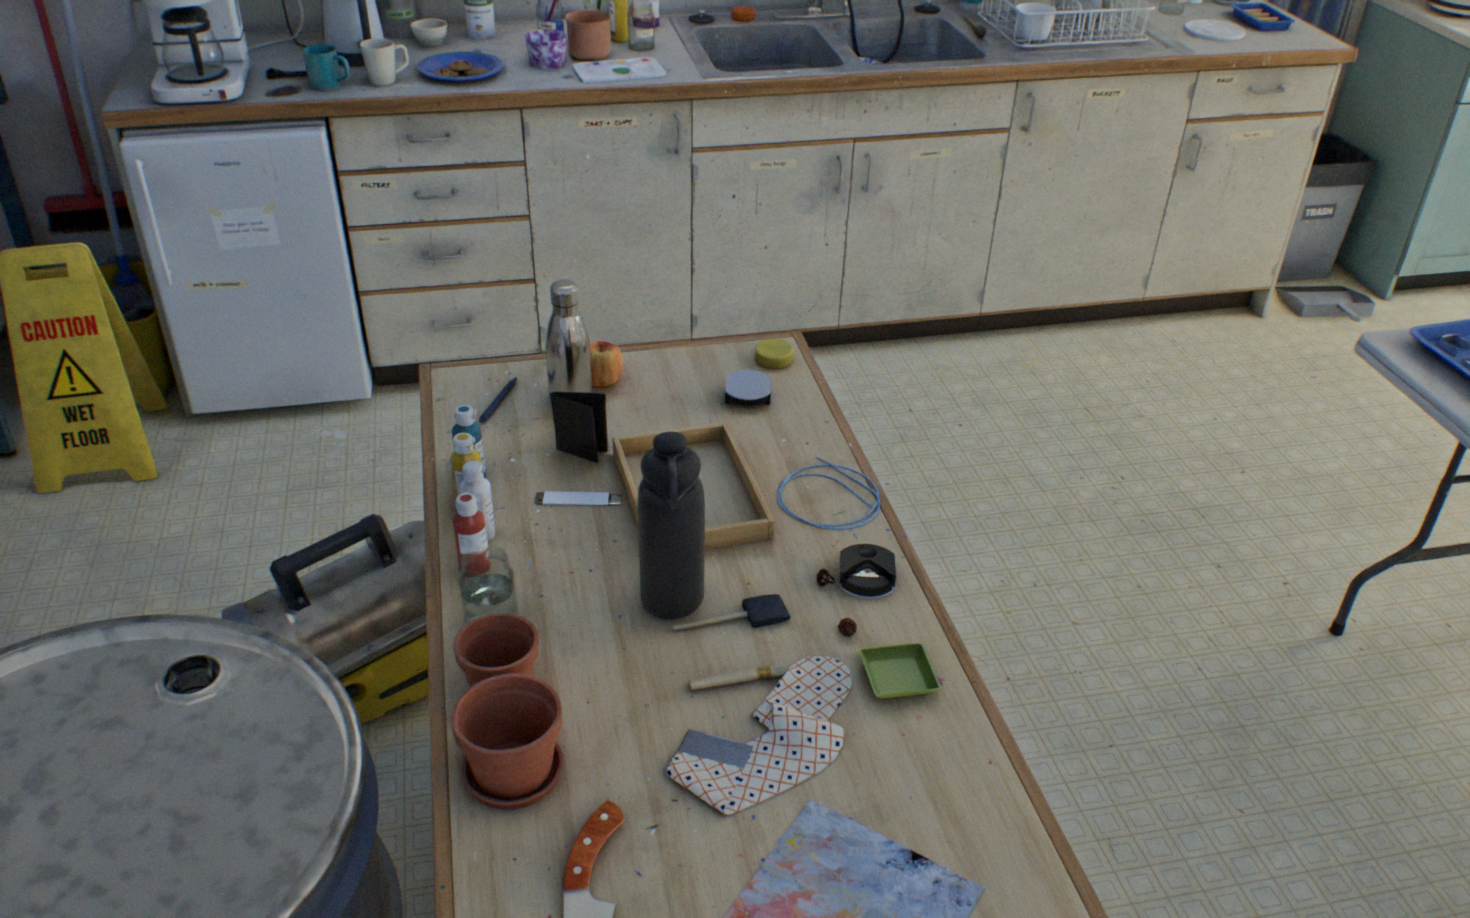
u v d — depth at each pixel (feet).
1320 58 12.088
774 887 4.535
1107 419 12.208
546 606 5.712
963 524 10.822
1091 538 10.709
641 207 11.587
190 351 11.300
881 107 11.524
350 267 11.390
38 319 10.405
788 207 11.904
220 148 10.332
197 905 4.491
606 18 11.378
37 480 10.826
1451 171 13.421
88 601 9.797
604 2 12.299
